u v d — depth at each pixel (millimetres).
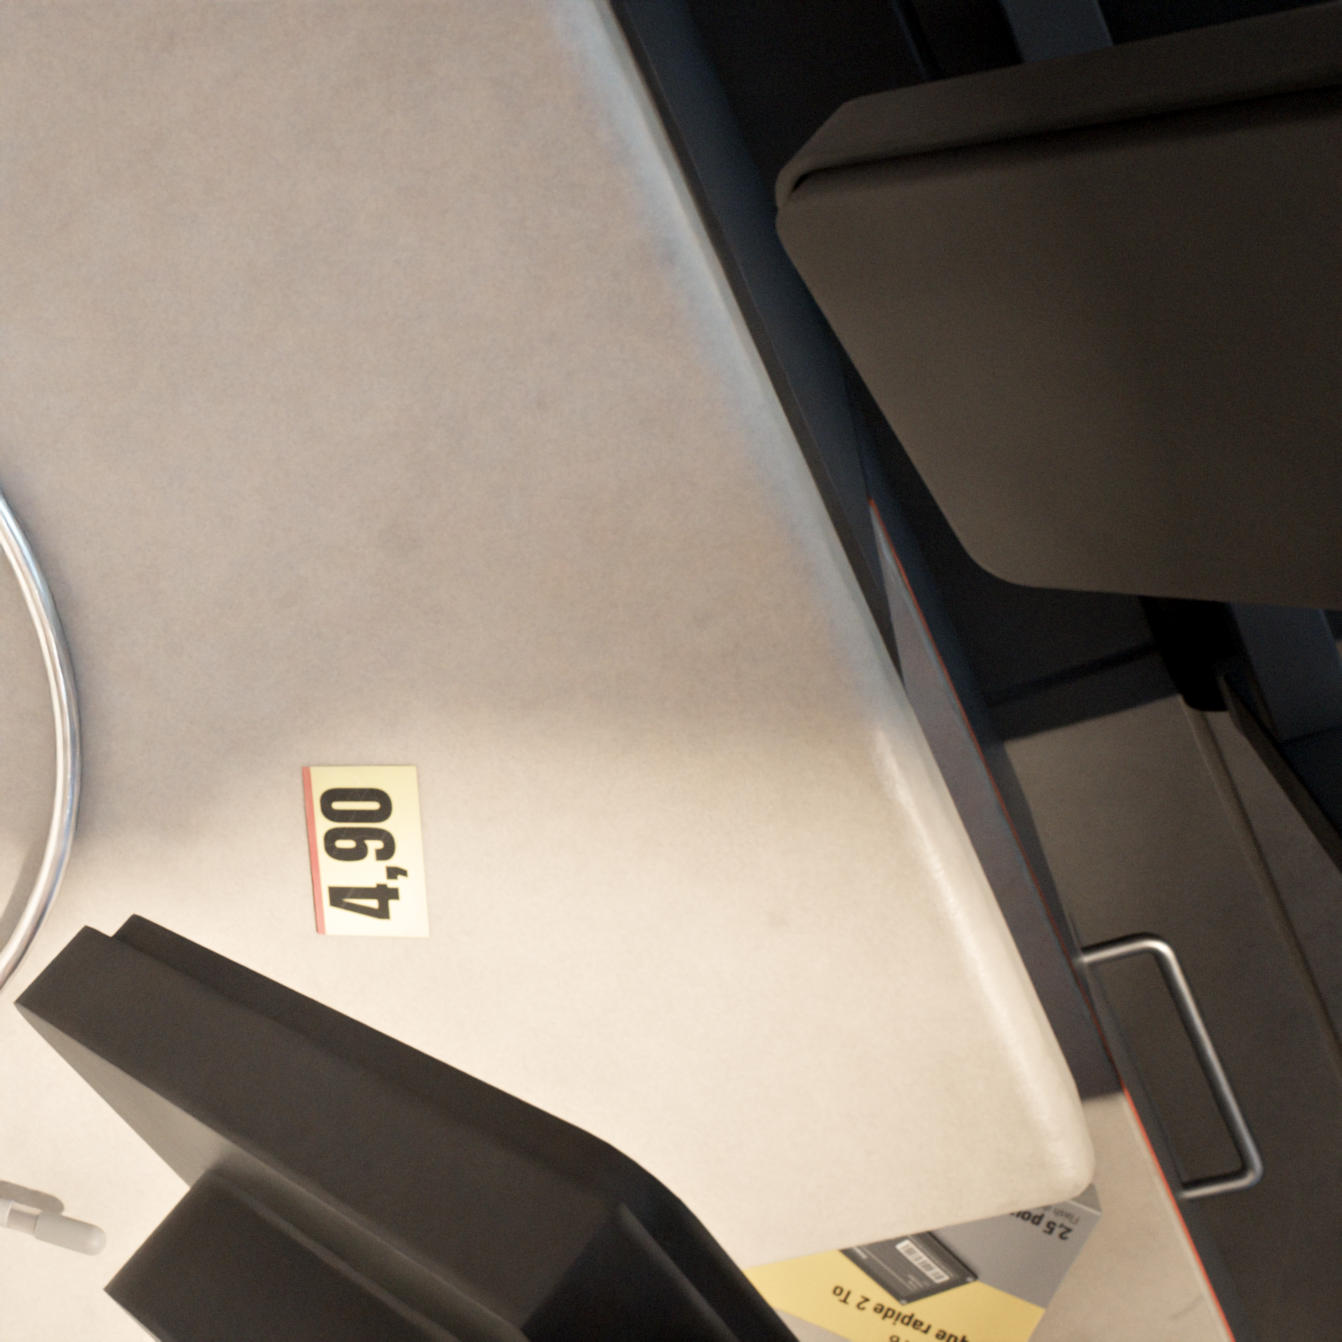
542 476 247
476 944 270
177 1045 79
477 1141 63
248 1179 77
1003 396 103
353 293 249
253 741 272
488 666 257
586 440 244
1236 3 951
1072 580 111
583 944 264
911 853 245
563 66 232
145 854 283
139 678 275
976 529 113
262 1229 79
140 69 250
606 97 232
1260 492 95
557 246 238
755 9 1025
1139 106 86
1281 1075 1092
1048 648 1068
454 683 259
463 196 240
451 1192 62
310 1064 72
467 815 264
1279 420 91
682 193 243
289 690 268
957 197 95
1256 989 1083
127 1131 299
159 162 252
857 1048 255
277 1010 78
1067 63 92
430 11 235
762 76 1033
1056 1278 721
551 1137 63
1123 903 1094
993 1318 734
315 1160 68
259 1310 76
